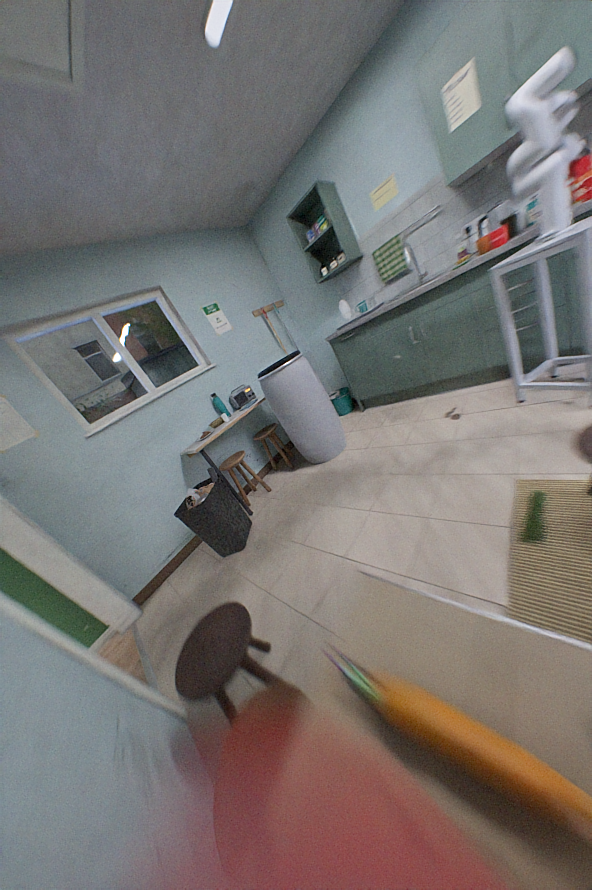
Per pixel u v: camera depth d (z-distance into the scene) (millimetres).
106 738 592
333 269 2238
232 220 2519
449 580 915
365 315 2202
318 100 1685
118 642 1584
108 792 480
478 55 1161
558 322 1438
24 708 491
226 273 2544
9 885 281
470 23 1116
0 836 311
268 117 1606
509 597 774
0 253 1428
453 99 1290
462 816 149
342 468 2001
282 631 1088
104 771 513
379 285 2379
